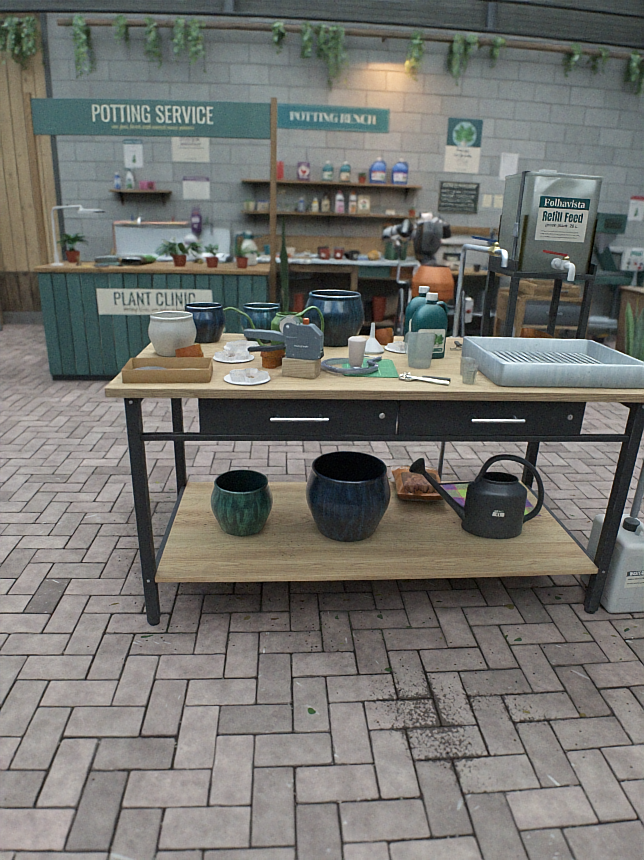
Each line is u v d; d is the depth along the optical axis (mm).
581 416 1767
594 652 1859
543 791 1382
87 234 6601
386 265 6247
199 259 4873
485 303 2341
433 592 2154
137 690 1654
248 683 1702
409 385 1694
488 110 6430
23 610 1967
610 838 1265
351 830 1281
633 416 1785
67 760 1422
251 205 6469
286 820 1300
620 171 6768
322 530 2115
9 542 2368
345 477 2292
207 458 3268
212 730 1534
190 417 3913
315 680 1721
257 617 1988
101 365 4600
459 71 6263
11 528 2473
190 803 1330
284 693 1670
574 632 1953
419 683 1721
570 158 6678
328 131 6399
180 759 1443
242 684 1697
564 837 1272
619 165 6741
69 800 1317
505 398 1677
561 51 6101
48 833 1237
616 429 3960
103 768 1406
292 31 5869
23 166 6283
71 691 1637
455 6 6106
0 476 2954
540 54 6248
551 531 2212
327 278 6991
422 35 5915
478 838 1268
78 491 2835
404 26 5977
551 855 1229
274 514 2277
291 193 6611
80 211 4018
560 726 1574
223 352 1949
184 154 6369
